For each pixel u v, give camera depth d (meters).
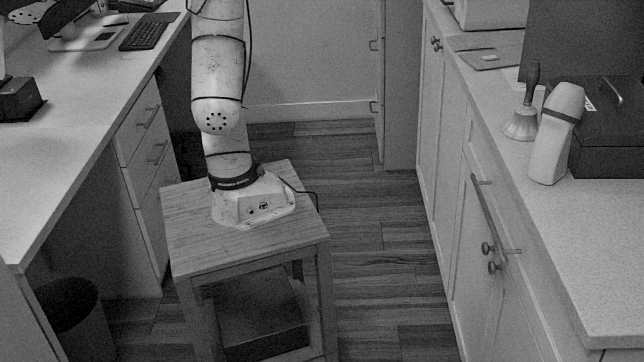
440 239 1.944
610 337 0.713
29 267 1.825
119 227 1.856
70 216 1.830
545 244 0.859
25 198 1.331
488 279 1.272
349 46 2.881
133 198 1.788
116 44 2.190
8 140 1.580
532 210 0.929
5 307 1.086
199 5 1.106
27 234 1.215
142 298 2.057
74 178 1.392
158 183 2.006
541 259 0.917
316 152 2.840
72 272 1.980
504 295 1.167
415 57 2.301
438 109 1.834
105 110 1.704
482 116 1.209
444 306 1.939
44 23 1.955
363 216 2.383
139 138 1.838
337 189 2.560
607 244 0.850
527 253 1.007
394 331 1.862
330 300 1.477
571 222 0.897
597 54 1.213
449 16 1.756
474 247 1.427
